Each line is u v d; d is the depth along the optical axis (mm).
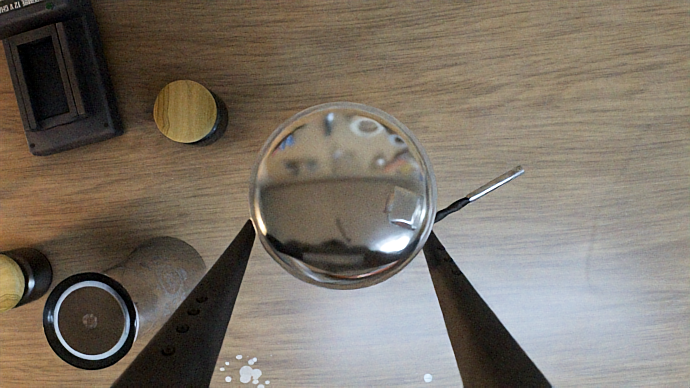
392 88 497
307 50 499
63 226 513
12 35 477
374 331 502
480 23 492
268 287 505
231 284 150
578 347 494
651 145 487
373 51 497
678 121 486
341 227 164
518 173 293
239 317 507
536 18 490
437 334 499
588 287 492
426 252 187
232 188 505
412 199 169
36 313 516
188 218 507
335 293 503
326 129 171
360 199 165
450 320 147
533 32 490
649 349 491
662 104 486
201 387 116
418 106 496
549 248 493
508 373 114
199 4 503
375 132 172
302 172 166
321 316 503
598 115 489
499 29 491
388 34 496
